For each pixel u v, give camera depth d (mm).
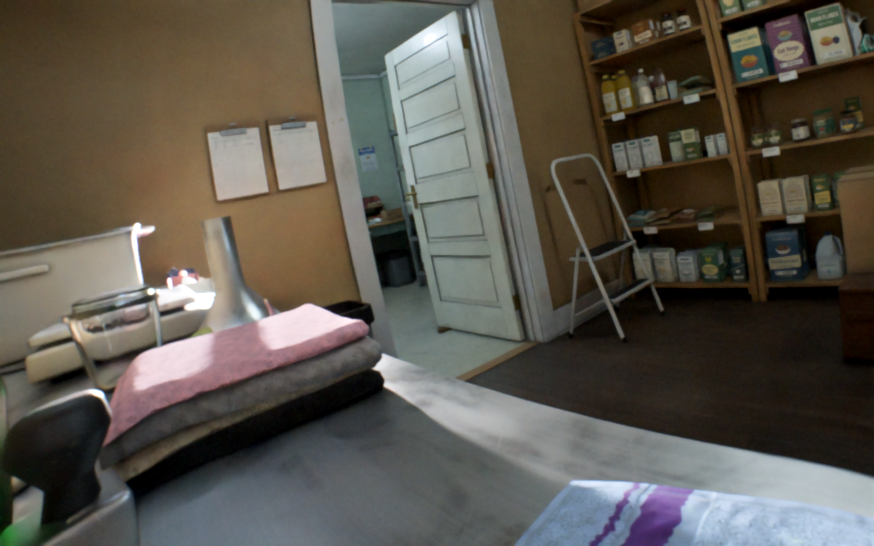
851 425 1325
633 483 201
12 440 186
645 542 160
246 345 381
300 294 1937
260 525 221
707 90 2895
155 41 1630
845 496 171
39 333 561
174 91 1671
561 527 182
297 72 2047
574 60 3370
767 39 2631
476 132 2913
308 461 286
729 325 2453
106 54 1507
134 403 282
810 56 2386
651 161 3123
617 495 194
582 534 172
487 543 193
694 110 3260
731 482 199
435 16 4425
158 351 391
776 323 2302
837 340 1913
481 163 2921
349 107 5783
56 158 1381
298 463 284
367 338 407
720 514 164
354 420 345
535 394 2166
